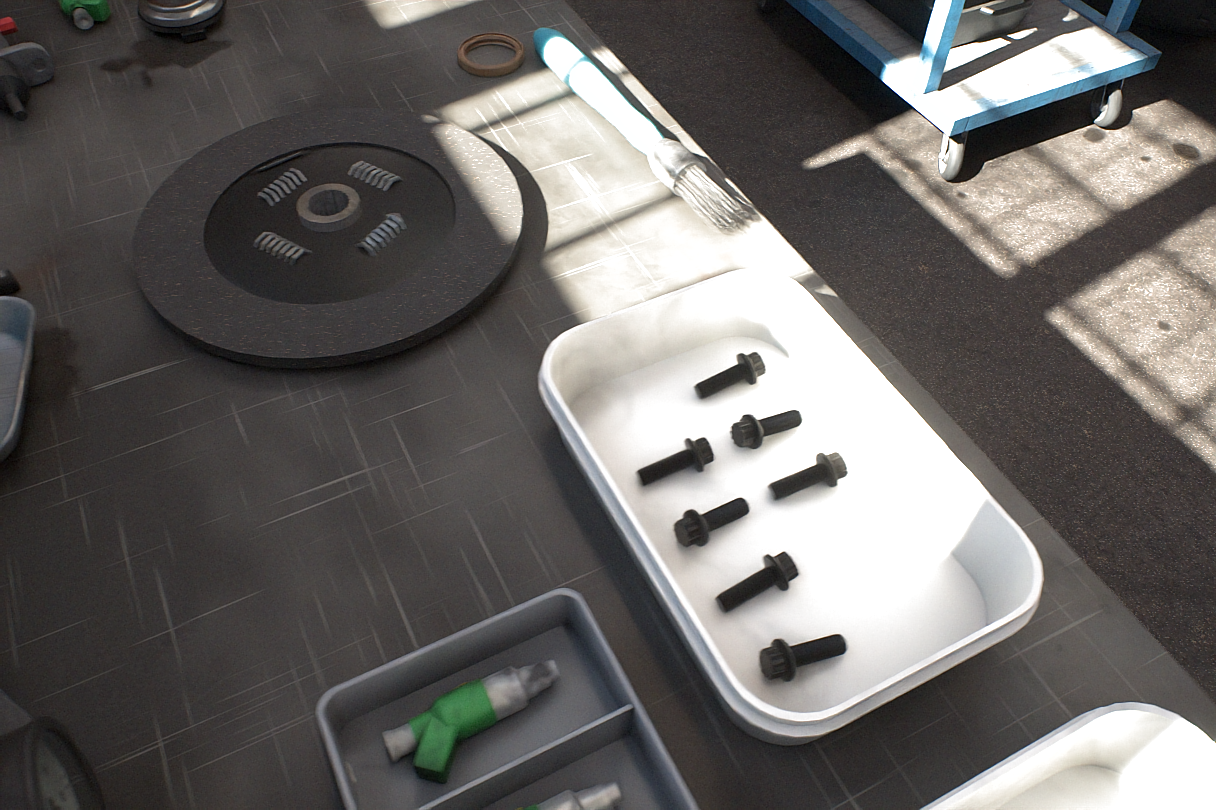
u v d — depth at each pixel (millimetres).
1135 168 2160
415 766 400
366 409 544
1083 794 413
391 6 817
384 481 513
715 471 516
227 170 649
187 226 613
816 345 539
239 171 648
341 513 501
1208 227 2037
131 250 623
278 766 419
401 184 636
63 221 639
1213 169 2162
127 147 690
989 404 1724
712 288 545
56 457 520
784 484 499
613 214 652
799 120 2254
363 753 419
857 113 2276
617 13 2541
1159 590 1495
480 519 500
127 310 589
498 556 486
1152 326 1852
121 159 681
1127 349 1813
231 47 774
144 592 470
